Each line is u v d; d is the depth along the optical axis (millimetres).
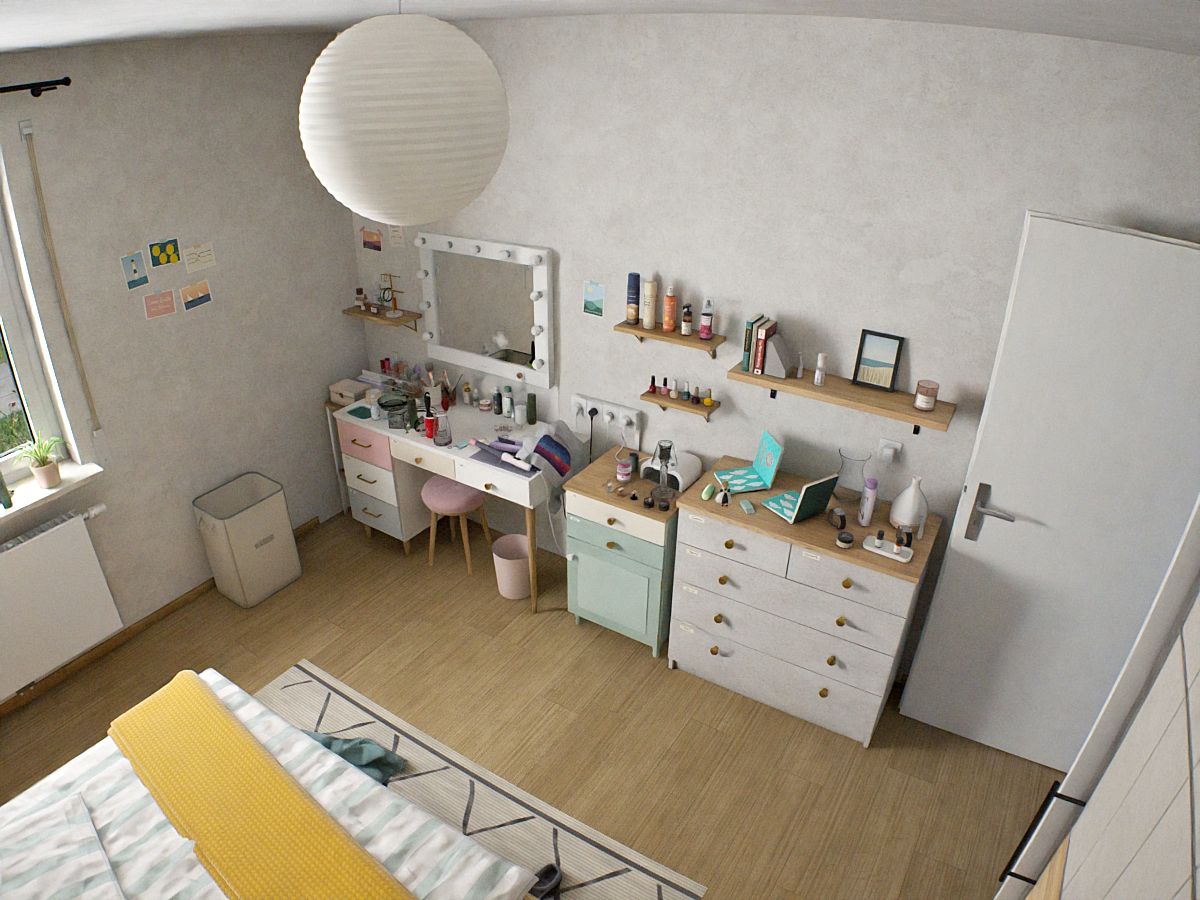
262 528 3432
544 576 3780
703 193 2750
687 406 3016
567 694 3073
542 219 3178
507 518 4051
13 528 2669
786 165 2544
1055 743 2608
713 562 2833
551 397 3545
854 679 2691
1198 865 659
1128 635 2309
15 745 2617
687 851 2421
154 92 2719
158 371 3094
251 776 1958
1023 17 1617
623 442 3329
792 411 2909
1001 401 2280
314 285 3710
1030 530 2380
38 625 2737
